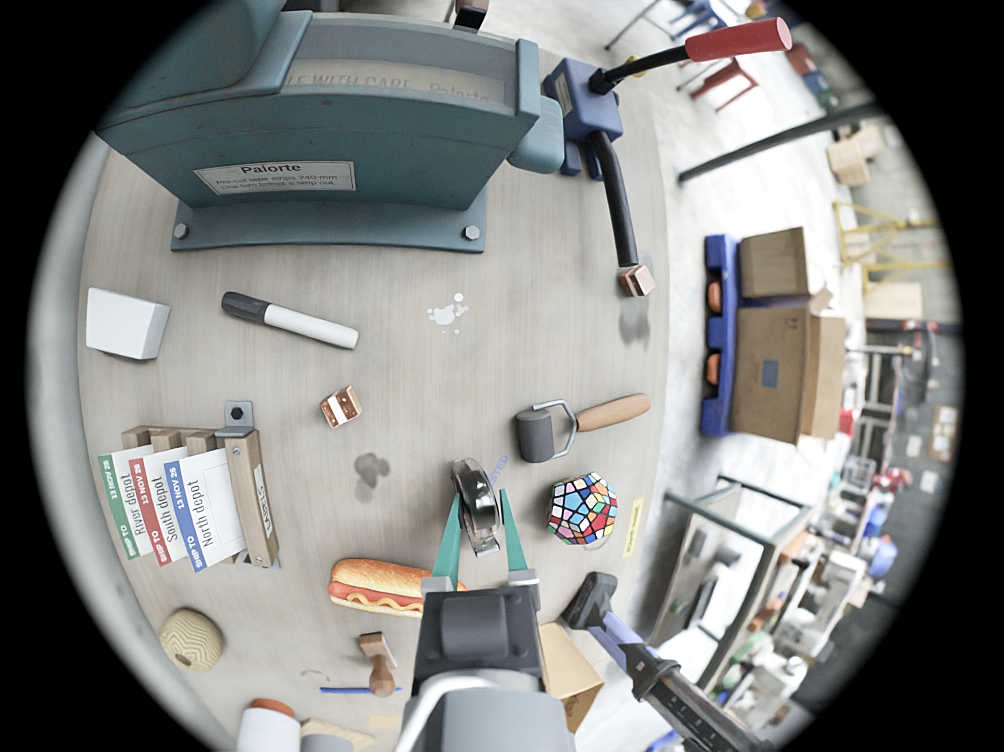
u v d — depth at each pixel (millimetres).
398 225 276
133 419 202
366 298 281
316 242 254
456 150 186
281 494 266
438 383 311
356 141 165
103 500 181
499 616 127
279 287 252
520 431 323
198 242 211
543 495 363
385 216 271
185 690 197
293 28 93
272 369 257
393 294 289
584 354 364
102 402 183
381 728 319
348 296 276
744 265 1343
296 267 256
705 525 1413
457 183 236
